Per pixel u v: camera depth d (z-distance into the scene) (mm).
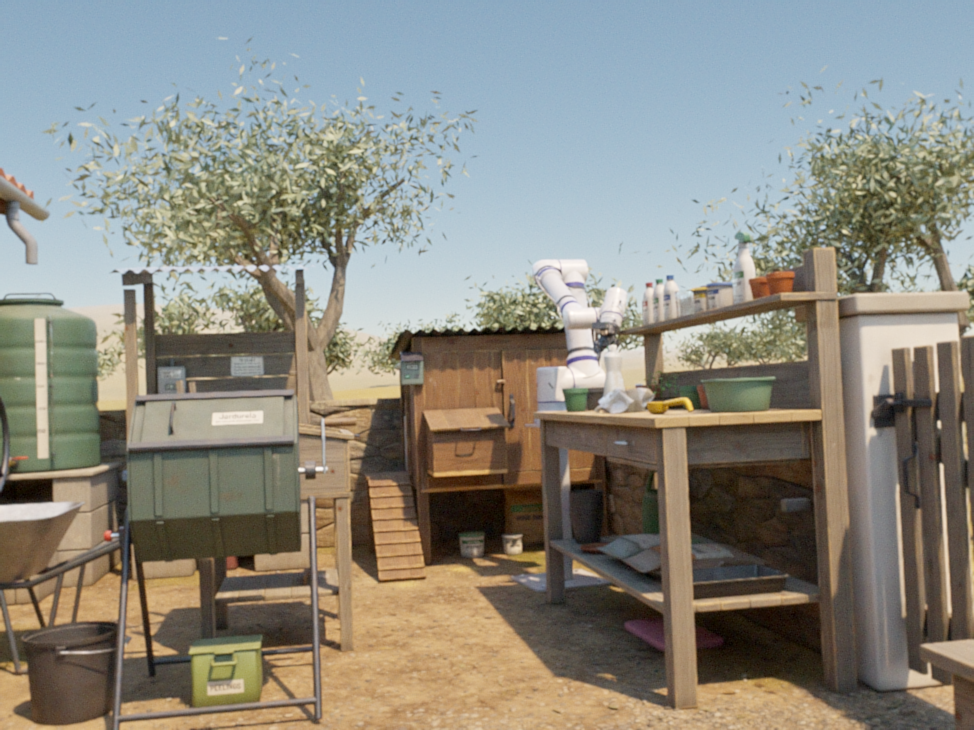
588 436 3701
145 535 2921
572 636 3765
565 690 3090
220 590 3819
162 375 6044
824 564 2993
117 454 6096
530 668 3355
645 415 3150
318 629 2976
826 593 2987
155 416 2967
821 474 2993
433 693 3114
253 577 4077
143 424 2939
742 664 3299
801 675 3148
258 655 3090
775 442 3020
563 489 4838
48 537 3609
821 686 3026
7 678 3488
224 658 3061
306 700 2870
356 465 6361
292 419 3032
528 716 2854
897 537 2965
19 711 3096
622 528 5500
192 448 2893
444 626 4014
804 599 3021
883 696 2898
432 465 5266
